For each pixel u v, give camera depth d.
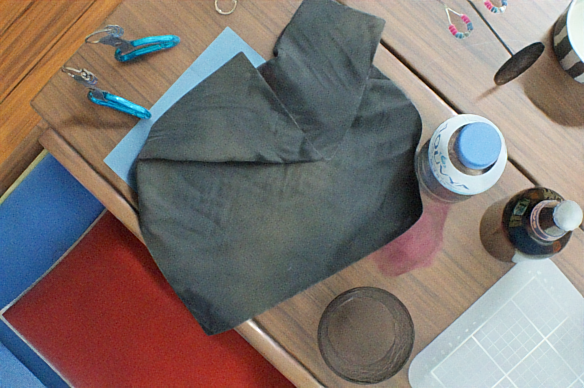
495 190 0.970
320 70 0.974
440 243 0.966
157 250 0.969
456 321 0.958
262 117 0.972
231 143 0.962
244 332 0.964
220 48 0.985
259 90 0.972
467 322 0.958
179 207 0.971
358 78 0.978
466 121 0.803
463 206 0.969
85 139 0.980
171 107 0.979
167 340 1.177
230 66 0.979
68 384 1.222
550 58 0.979
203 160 0.965
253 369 1.184
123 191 0.976
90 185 0.977
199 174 0.974
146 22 0.988
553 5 0.983
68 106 0.983
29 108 1.733
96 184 0.977
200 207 0.971
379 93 0.977
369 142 0.974
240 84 0.973
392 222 0.966
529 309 0.958
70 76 0.917
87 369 1.190
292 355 0.965
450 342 0.957
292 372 0.960
